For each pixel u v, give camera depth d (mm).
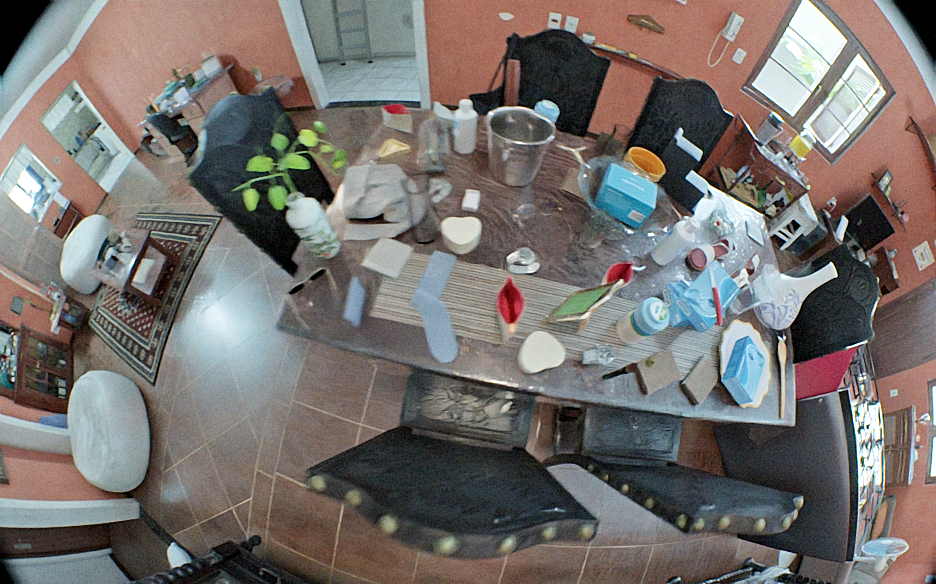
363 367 1452
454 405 953
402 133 972
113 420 886
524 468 627
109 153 2384
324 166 1921
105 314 1450
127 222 1828
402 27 2228
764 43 692
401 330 723
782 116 1091
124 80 1085
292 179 901
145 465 1053
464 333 723
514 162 774
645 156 845
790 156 1256
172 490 1095
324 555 1107
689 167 769
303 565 1070
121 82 1082
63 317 1138
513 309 704
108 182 2214
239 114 571
